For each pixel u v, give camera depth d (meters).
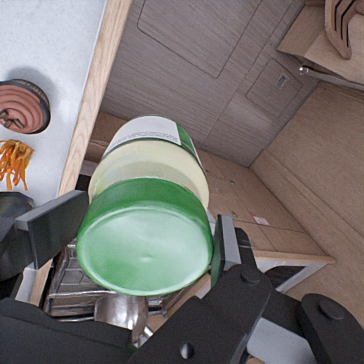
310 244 1.170
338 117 1.275
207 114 1.356
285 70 1.305
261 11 1.059
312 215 1.281
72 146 0.307
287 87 1.388
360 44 0.910
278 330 0.051
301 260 0.947
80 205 0.104
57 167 0.344
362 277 1.026
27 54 0.241
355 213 1.104
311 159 1.360
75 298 0.742
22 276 0.078
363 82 0.927
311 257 1.012
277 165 1.554
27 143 0.306
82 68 0.265
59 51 0.247
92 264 0.090
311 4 1.035
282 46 1.153
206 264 0.095
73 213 0.099
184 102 1.261
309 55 1.013
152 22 0.967
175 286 0.103
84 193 0.106
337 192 1.195
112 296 0.683
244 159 1.720
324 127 1.333
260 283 0.056
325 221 1.214
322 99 1.382
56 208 0.087
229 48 1.132
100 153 0.925
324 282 1.155
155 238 0.084
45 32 0.233
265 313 0.053
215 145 1.541
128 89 1.127
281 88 1.380
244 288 0.054
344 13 0.886
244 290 0.053
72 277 0.650
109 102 1.144
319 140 1.342
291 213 1.395
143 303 0.710
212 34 1.066
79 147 0.311
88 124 0.293
